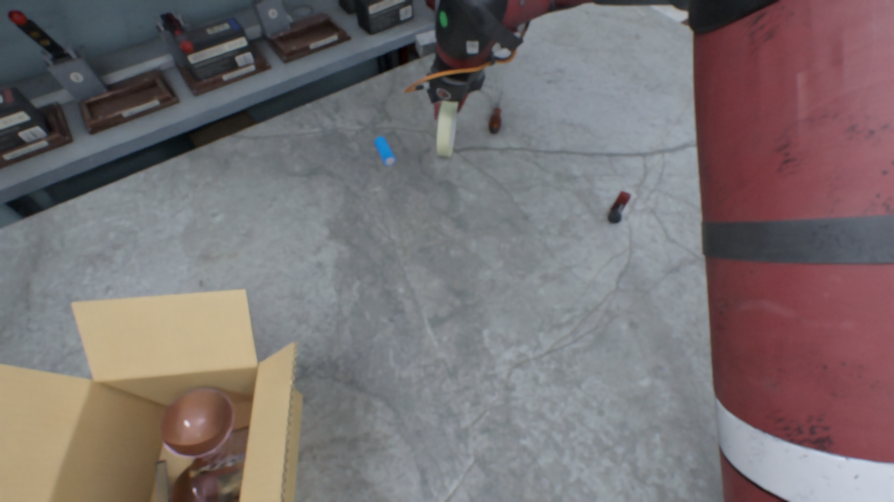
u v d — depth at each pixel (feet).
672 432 1.950
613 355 2.145
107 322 1.469
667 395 2.041
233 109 3.296
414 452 1.890
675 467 1.872
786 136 0.563
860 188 0.516
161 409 1.884
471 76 1.998
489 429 1.947
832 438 0.569
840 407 0.558
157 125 3.083
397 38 3.739
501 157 2.889
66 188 4.173
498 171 2.819
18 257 2.410
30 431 1.315
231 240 2.492
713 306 0.722
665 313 2.275
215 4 3.820
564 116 3.126
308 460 1.867
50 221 2.549
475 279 2.372
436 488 1.816
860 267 0.526
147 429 1.782
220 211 2.607
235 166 2.812
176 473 1.809
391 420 1.962
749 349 0.643
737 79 0.616
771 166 0.582
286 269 2.391
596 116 3.131
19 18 2.435
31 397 1.342
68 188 4.184
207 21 3.831
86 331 1.471
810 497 0.602
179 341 1.506
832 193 0.533
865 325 0.531
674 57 3.547
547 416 1.981
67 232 2.507
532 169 2.833
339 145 2.931
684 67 3.473
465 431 1.941
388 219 2.591
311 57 3.557
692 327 2.233
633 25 3.804
